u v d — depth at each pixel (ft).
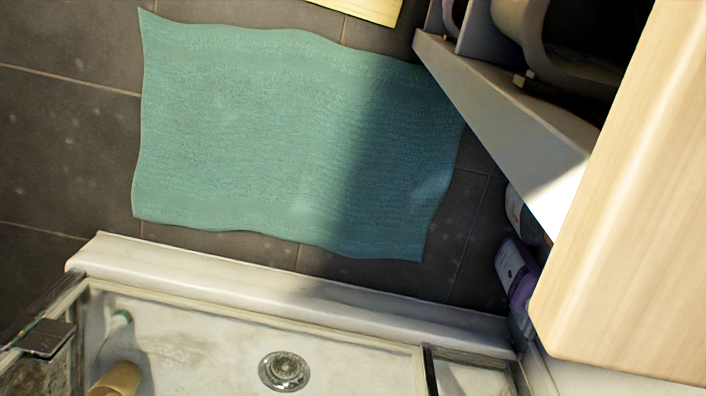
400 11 2.830
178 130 3.111
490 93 0.998
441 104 2.995
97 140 3.180
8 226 3.441
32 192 3.335
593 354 0.434
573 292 0.418
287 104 3.022
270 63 2.932
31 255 3.525
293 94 3.000
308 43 2.882
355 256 3.410
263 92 3.005
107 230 3.429
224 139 3.125
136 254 3.295
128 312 3.309
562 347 0.433
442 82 1.583
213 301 3.134
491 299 3.548
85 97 3.074
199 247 3.457
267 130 3.095
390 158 3.141
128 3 2.854
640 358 0.434
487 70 1.262
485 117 0.997
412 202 3.247
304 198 3.262
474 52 1.512
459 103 1.266
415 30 2.854
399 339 3.205
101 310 3.317
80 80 3.037
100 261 3.102
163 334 3.387
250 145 3.136
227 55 2.921
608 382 2.324
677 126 0.355
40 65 3.005
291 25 2.877
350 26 2.870
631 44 1.446
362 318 3.185
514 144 0.794
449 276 3.485
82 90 3.058
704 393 1.768
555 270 0.455
